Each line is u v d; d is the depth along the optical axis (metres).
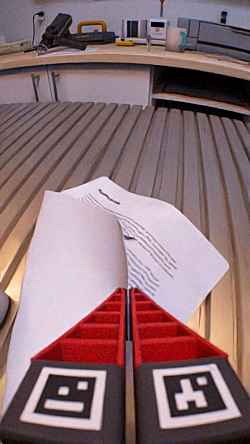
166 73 0.993
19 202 0.263
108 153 0.338
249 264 0.204
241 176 0.309
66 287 0.143
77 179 0.293
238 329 0.169
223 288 0.188
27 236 0.228
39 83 0.738
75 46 0.669
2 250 0.214
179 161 0.346
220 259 0.191
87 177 0.301
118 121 0.424
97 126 0.407
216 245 0.221
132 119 0.432
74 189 0.272
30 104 0.531
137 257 0.182
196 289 0.181
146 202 0.221
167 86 0.795
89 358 0.060
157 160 0.325
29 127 0.420
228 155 0.345
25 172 0.306
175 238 0.191
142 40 0.864
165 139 0.397
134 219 0.201
